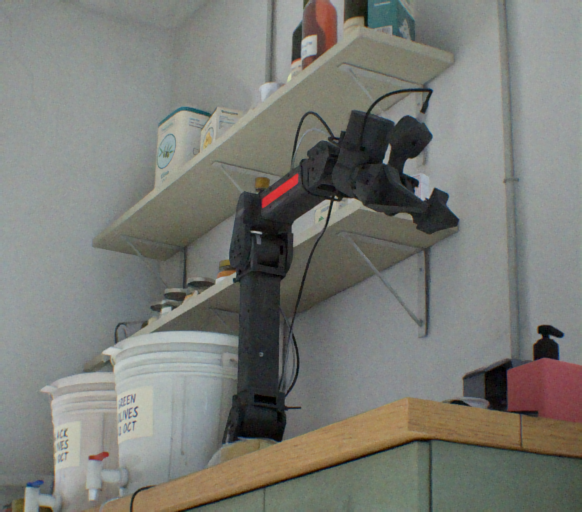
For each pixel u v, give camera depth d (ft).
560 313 7.265
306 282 9.194
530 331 7.468
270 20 11.118
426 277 8.491
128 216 11.262
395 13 8.557
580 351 7.061
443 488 4.749
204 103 12.159
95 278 12.046
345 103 9.176
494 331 7.764
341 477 5.158
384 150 6.221
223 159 10.104
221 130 10.514
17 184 11.930
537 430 4.972
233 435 6.737
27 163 12.033
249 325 6.896
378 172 5.863
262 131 9.628
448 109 8.603
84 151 12.342
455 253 8.255
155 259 12.388
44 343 11.642
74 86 12.477
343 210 8.077
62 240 11.993
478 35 8.442
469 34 8.535
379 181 5.896
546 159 7.611
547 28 7.808
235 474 5.784
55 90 12.370
